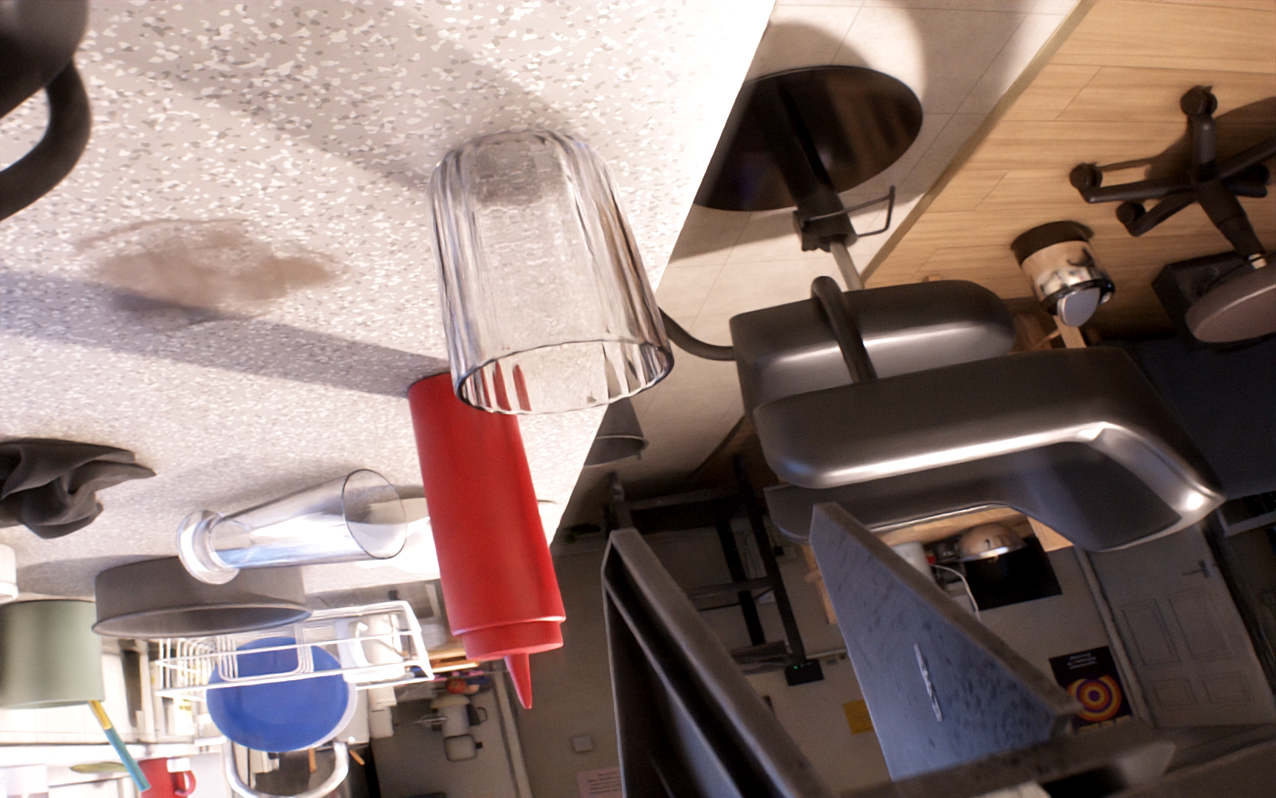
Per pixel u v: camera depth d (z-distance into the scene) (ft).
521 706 15.542
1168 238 8.240
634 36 0.892
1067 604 17.798
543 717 15.500
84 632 2.977
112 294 1.183
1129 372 4.055
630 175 1.138
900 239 7.387
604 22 0.866
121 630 2.870
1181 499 3.830
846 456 3.844
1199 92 5.767
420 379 1.653
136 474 1.788
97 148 0.900
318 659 4.142
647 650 0.499
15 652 2.835
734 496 13.104
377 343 1.479
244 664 4.086
